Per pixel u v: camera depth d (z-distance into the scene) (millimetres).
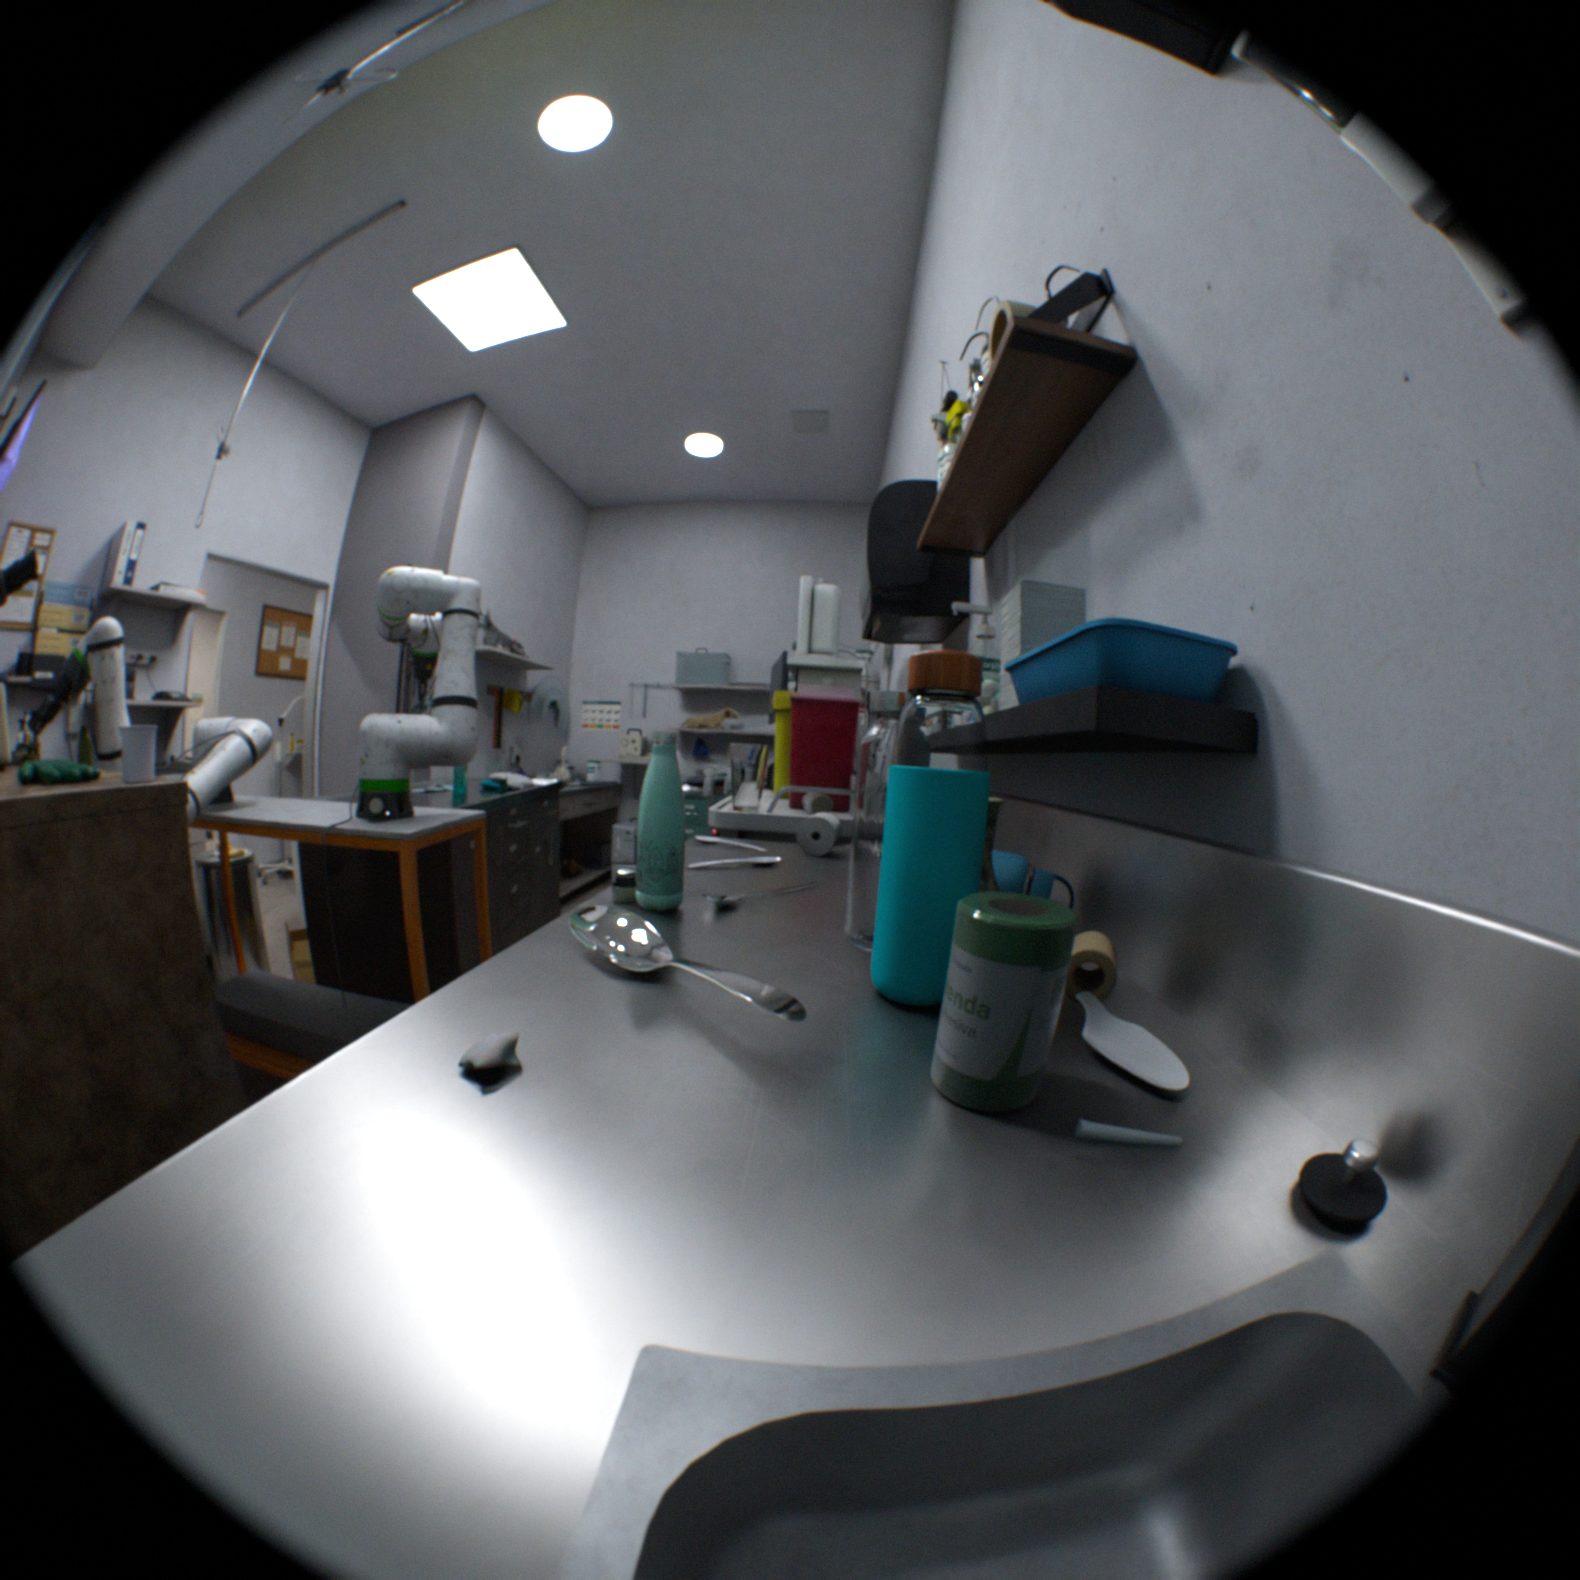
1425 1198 61
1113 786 484
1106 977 329
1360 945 154
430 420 2294
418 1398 55
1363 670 171
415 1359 68
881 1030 311
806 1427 77
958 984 234
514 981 332
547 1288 111
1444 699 115
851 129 768
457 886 1442
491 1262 115
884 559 1082
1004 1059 217
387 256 1019
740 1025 310
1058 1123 207
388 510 2363
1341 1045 151
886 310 1770
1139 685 291
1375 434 116
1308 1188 108
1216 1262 101
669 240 1350
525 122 588
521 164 788
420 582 1081
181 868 377
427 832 992
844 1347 101
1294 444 185
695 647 4164
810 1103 233
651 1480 51
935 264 1120
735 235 1342
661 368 2287
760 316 1878
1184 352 263
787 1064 268
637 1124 206
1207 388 253
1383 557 140
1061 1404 73
